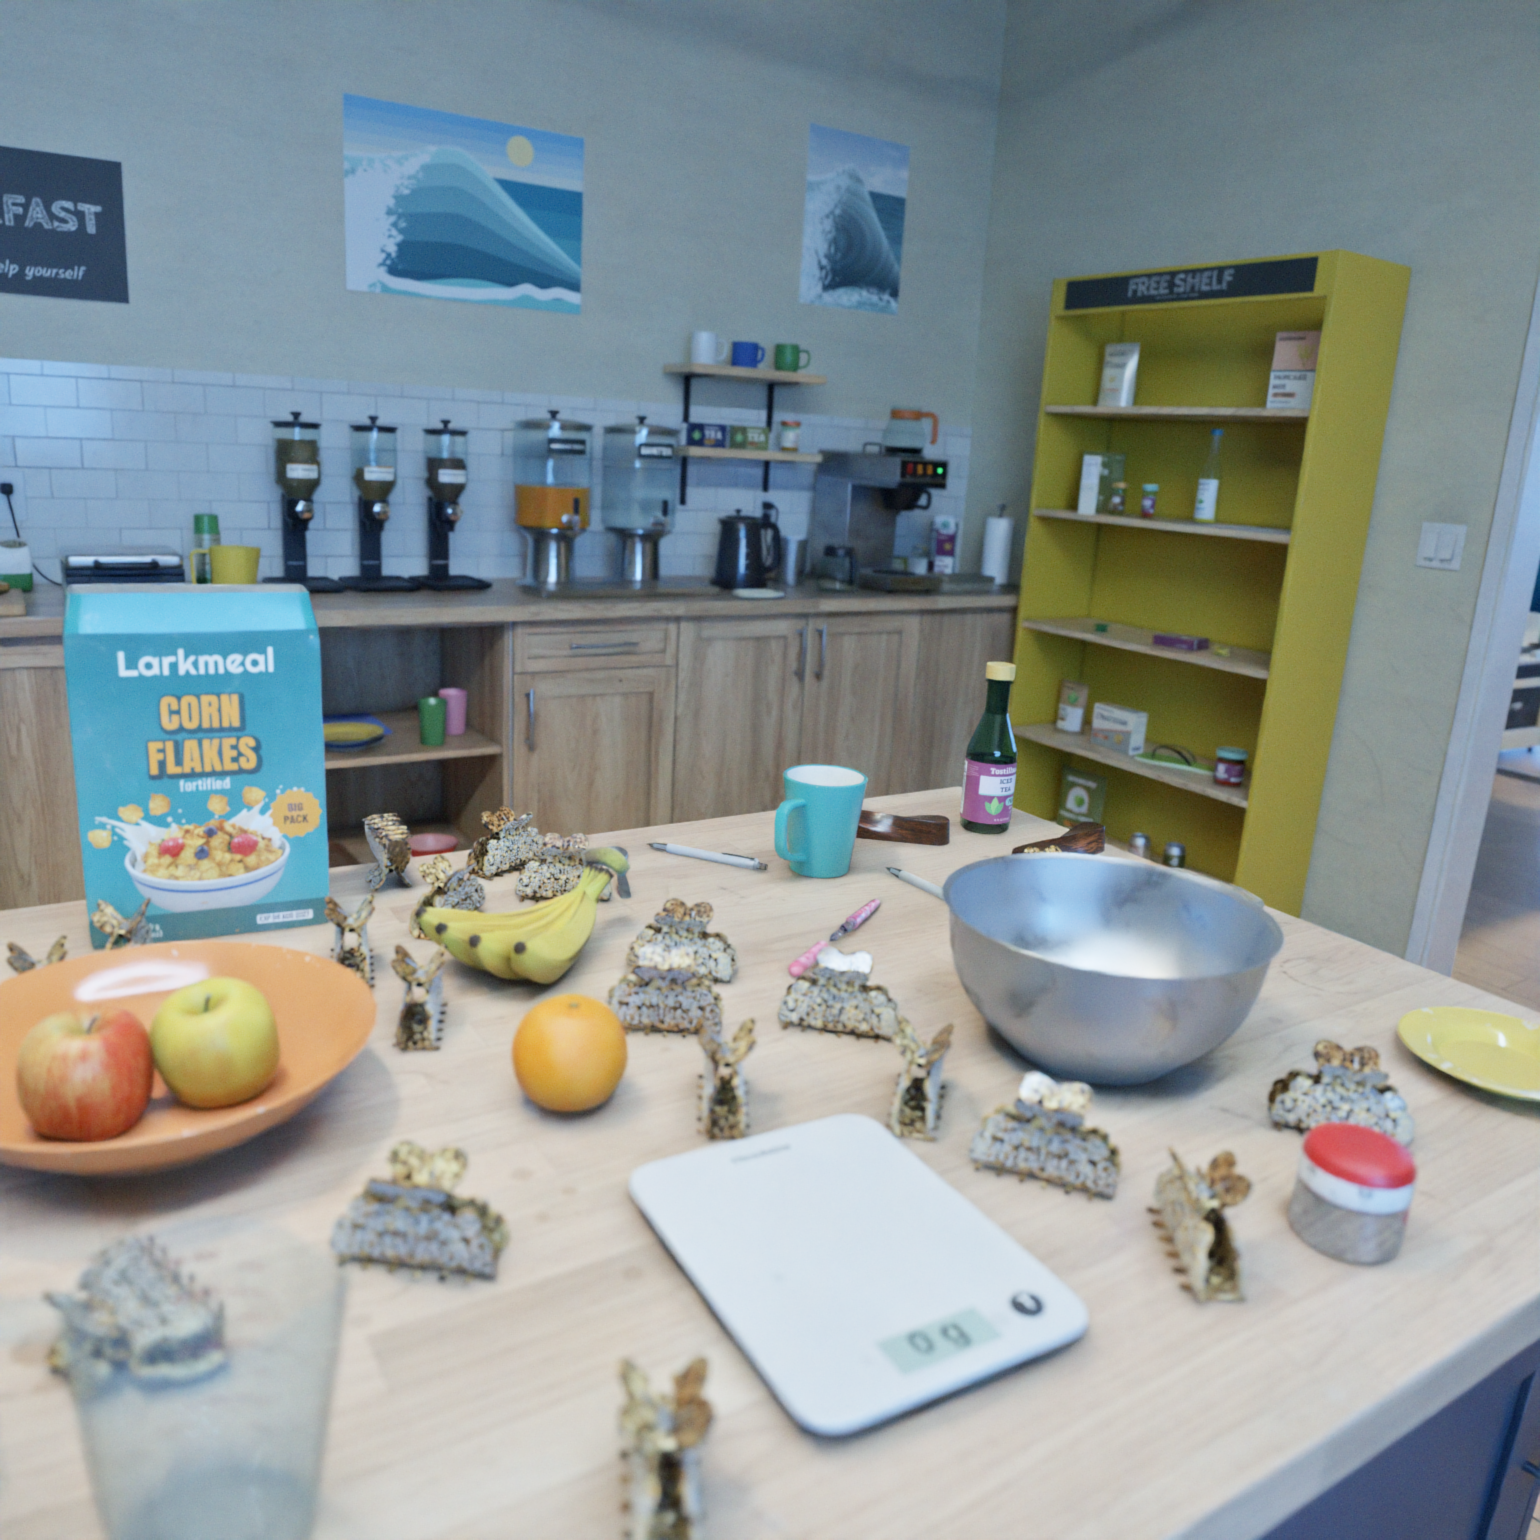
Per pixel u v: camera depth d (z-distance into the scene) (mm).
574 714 3331
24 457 2972
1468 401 3019
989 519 4241
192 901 1007
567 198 3544
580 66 3474
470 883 1092
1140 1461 534
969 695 4094
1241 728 3654
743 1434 538
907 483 4060
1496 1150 803
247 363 3205
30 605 2701
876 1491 511
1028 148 4183
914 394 4395
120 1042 704
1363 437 3149
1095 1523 500
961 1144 780
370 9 3147
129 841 973
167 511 3176
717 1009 895
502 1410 543
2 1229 640
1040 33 4084
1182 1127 814
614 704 3389
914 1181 706
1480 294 2967
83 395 3008
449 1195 613
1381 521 3245
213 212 3073
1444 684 3141
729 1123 789
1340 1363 600
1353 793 3388
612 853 1059
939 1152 769
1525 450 2916
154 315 3060
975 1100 835
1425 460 3127
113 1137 716
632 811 3506
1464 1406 892
